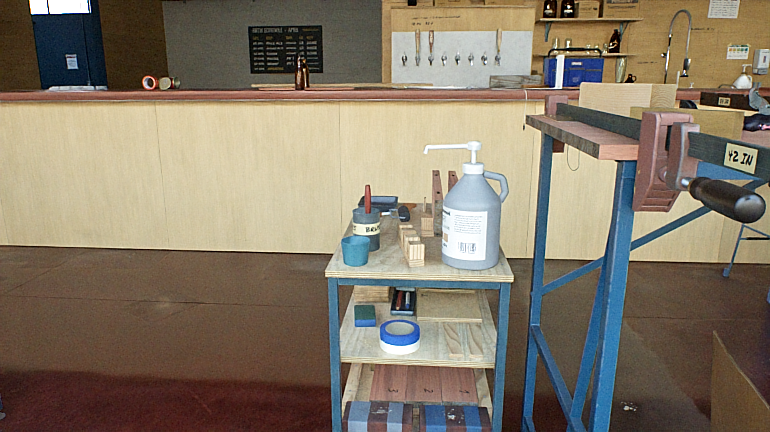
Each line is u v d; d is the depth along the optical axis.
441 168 3.431
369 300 1.785
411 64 5.222
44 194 3.714
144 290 3.032
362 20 10.455
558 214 3.437
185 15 10.721
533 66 5.413
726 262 3.417
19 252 3.692
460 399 1.640
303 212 3.582
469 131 3.360
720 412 1.566
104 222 3.725
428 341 1.532
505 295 1.343
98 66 8.841
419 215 1.886
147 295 2.963
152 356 2.316
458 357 1.444
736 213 0.619
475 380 1.732
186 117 3.494
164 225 3.691
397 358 1.441
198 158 3.554
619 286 0.954
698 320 2.628
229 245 3.685
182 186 3.611
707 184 0.686
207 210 3.637
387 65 5.535
